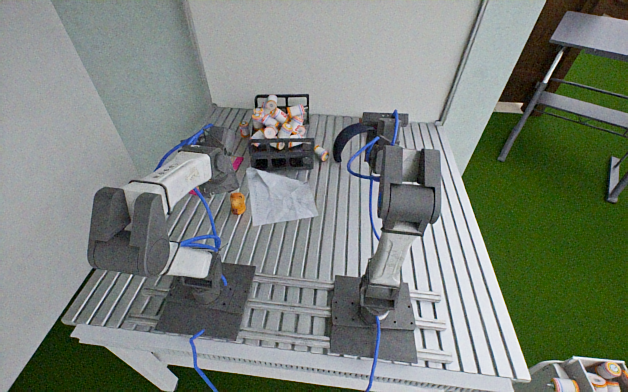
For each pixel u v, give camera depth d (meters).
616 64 3.902
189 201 1.062
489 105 1.487
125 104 1.673
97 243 0.439
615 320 1.542
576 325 1.521
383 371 0.690
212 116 1.435
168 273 0.538
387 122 0.744
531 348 1.440
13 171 1.234
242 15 1.199
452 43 1.186
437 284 0.842
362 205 1.048
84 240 1.625
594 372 1.004
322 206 1.041
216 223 0.980
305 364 0.697
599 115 2.206
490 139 2.658
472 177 2.298
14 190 1.244
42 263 1.392
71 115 1.485
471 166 2.391
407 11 1.127
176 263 0.554
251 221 1.004
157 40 1.414
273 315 0.772
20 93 1.238
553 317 1.547
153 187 0.467
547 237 1.908
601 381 0.912
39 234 1.367
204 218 1.009
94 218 0.435
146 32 1.393
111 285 0.823
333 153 1.179
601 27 1.986
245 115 1.470
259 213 1.013
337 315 0.739
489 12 1.217
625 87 3.434
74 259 1.569
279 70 1.338
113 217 0.440
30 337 1.362
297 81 1.364
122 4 1.319
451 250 0.923
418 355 0.693
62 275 1.504
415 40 1.193
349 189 1.120
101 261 0.437
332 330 0.723
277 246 0.921
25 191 1.289
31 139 1.298
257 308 0.779
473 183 2.251
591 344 1.458
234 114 1.452
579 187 2.241
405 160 0.529
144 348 0.747
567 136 2.714
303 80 1.357
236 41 1.271
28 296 1.338
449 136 1.628
